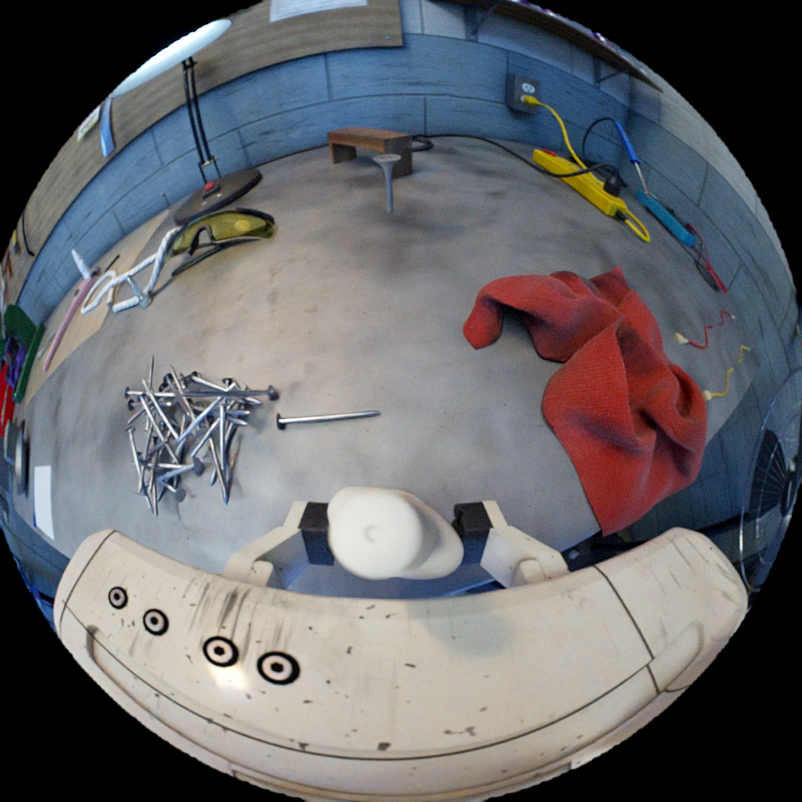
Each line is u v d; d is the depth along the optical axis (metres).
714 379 0.165
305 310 0.206
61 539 0.102
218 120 0.292
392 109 0.396
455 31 0.159
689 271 0.257
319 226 0.262
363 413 0.164
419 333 0.191
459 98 0.371
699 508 0.453
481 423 0.162
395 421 0.165
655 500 0.128
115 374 0.195
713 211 0.197
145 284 0.260
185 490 0.147
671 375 0.121
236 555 0.064
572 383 0.143
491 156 0.383
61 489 0.133
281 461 0.156
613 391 0.122
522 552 0.070
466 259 0.226
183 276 0.250
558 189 0.323
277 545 0.072
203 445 0.161
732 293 0.260
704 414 0.100
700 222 0.279
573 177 0.315
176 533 0.134
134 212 0.377
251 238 0.258
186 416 0.160
